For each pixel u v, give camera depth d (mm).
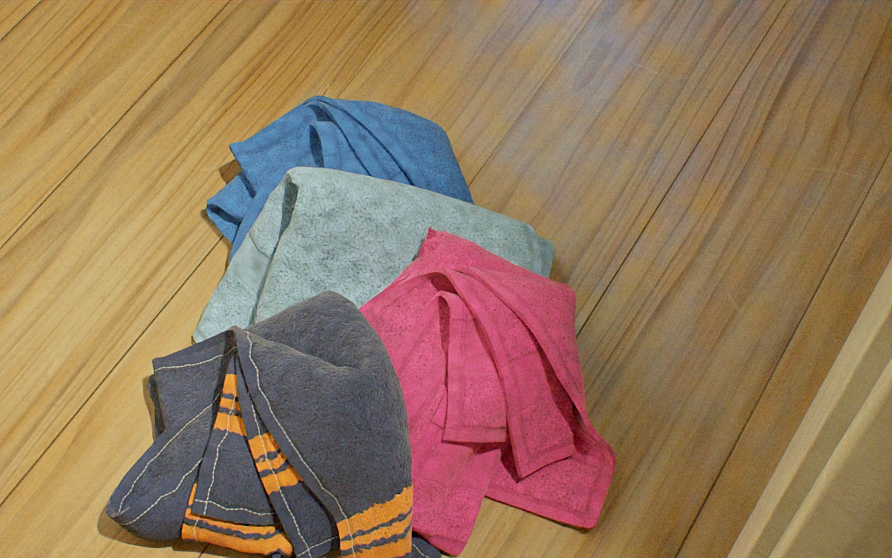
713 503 926
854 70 1133
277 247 947
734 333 997
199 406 913
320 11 1153
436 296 912
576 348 932
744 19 1160
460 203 986
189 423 907
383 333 925
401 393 878
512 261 981
